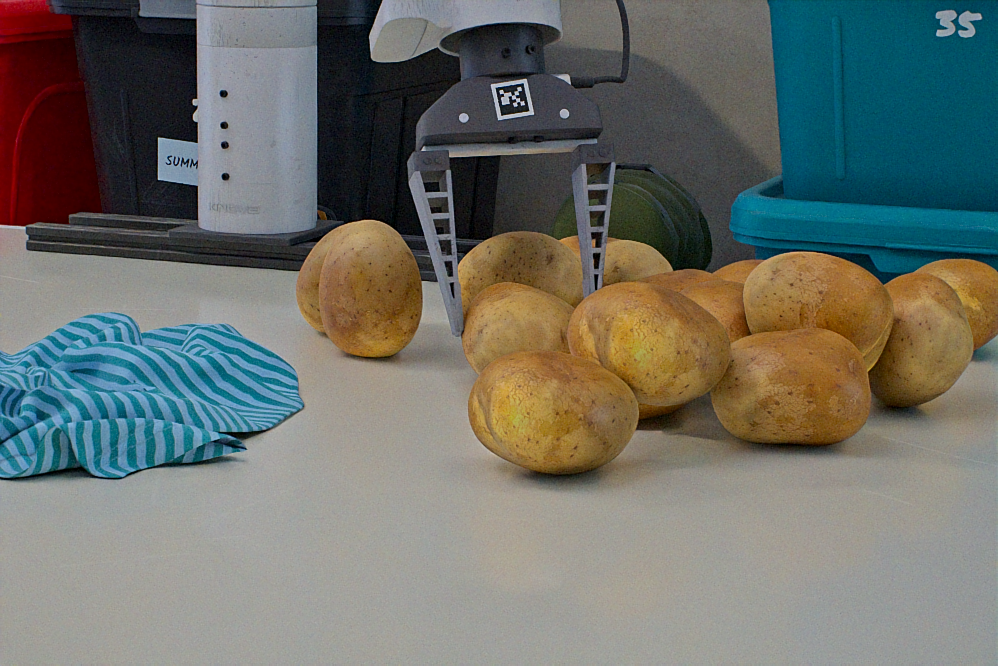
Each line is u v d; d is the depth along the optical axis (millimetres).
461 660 883
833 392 1203
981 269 1457
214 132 1768
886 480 1164
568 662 883
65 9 2646
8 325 1533
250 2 1739
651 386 1173
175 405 1200
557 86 1364
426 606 949
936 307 1292
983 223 2247
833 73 2316
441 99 1353
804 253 1280
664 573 1000
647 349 1166
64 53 2860
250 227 1772
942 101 2285
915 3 2269
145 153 2691
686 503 1115
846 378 1207
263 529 1058
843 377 1206
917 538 1060
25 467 1151
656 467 1183
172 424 1167
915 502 1123
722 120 3130
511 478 1157
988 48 2255
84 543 1031
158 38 2645
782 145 2379
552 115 1361
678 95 3146
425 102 2744
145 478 1145
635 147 3180
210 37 1757
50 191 2891
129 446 1159
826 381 1203
